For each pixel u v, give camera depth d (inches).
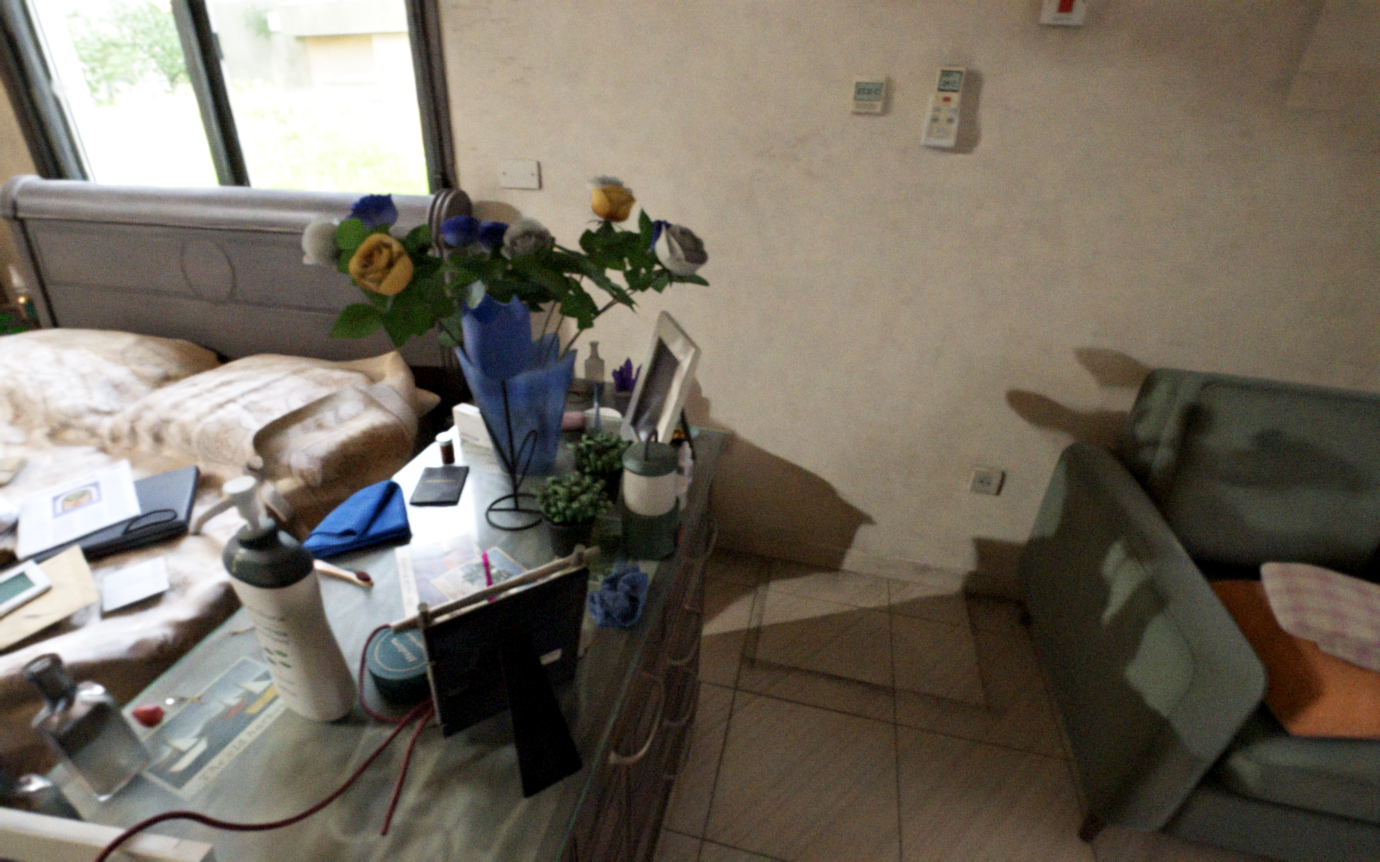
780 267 64.88
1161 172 52.13
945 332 63.52
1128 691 43.73
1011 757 57.13
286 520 53.21
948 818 52.08
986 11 50.22
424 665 25.56
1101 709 46.88
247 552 21.08
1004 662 67.14
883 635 70.51
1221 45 47.04
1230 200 51.65
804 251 63.48
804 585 77.63
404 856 20.58
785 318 67.29
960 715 61.19
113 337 75.73
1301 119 47.75
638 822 38.99
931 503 73.04
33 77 78.41
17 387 66.38
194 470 57.67
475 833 21.36
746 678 65.02
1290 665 40.56
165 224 74.75
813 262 63.76
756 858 49.19
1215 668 37.34
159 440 62.05
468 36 61.84
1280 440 49.28
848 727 60.01
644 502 32.40
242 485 20.48
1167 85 49.21
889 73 54.21
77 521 50.82
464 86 64.34
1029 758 57.02
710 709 61.65
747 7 54.62
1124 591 46.54
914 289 62.37
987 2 49.92
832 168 59.13
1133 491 53.94
